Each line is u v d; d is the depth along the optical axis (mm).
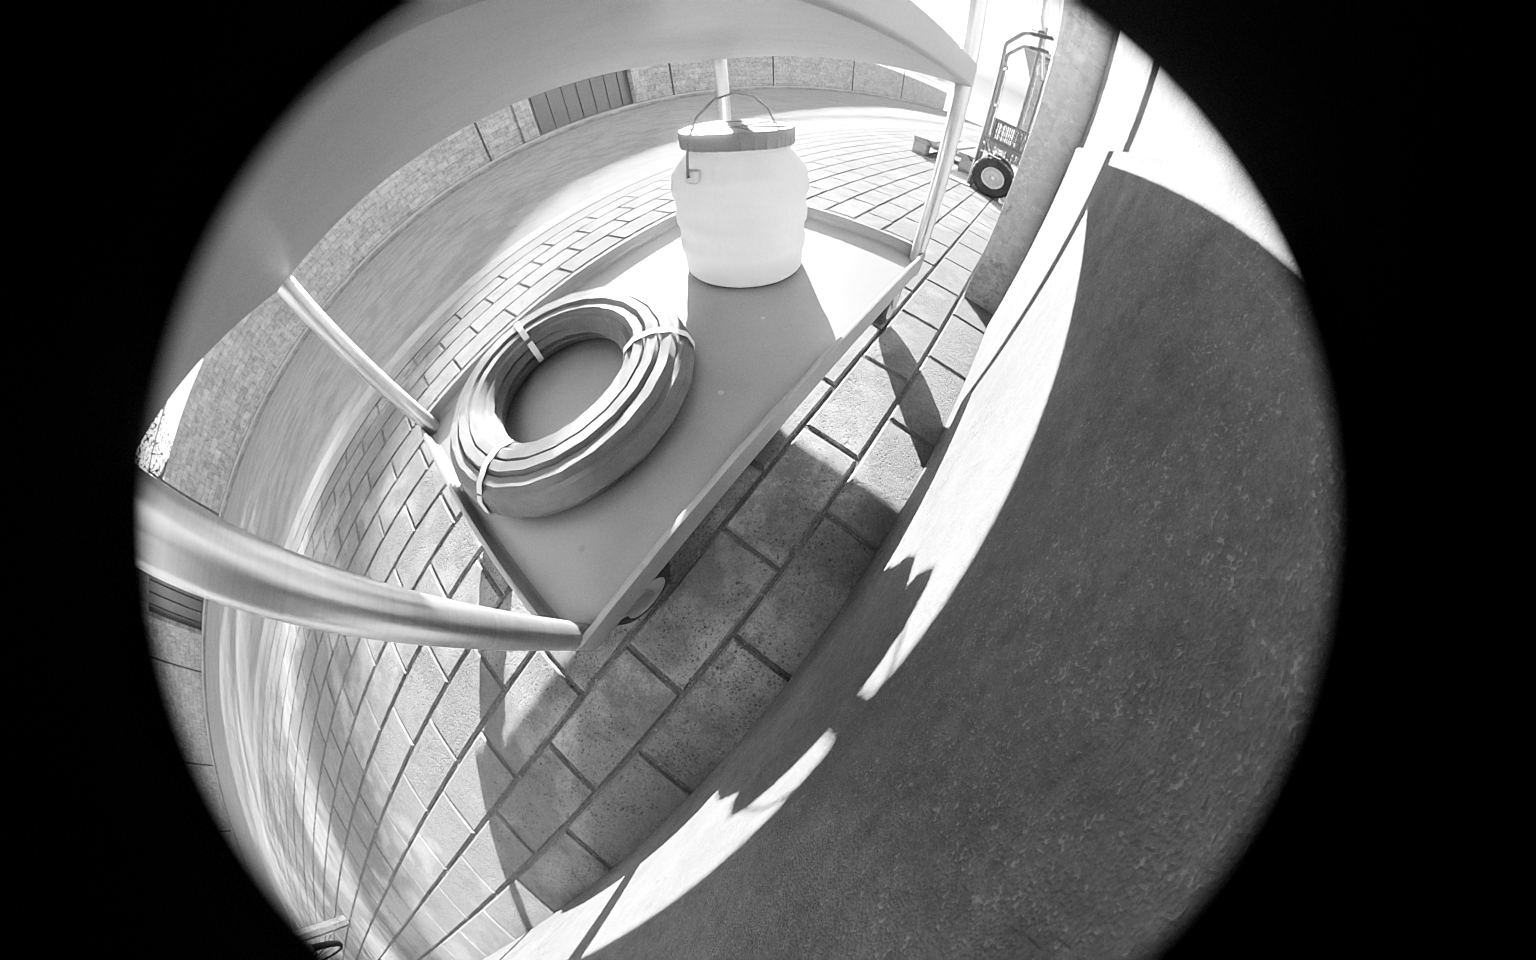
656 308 325
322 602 52
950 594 138
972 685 79
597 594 283
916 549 247
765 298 402
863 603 306
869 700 143
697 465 320
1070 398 102
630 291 342
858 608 312
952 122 193
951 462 301
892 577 266
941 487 286
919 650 132
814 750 154
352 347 193
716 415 338
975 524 156
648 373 291
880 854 55
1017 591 86
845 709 161
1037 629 66
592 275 458
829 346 366
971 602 114
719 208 296
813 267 429
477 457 271
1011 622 80
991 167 846
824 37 82
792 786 138
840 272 423
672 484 315
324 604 53
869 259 439
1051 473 98
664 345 302
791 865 79
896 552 312
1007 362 256
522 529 308
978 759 55
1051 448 106
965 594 123
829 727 162
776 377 352
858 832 70
